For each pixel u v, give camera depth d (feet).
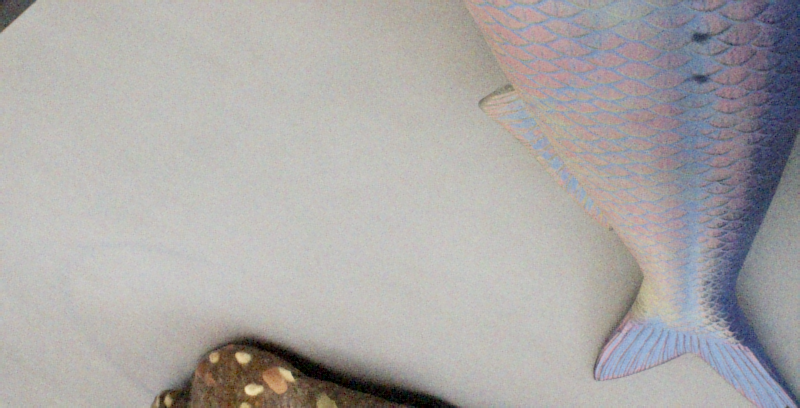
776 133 0.686
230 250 1.054
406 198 0.927
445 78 0.829
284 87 0.892
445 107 0.848
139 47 0.918
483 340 1.013
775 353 0.897
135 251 1.107
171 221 1.056
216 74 0.908
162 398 1.208
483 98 0.776
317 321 1.080
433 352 1.049
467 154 0.871
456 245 0.943
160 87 0.941
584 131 0.704
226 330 1.143
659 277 0.822
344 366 1.113
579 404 1.025
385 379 1.104
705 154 0.700
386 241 0.970
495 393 1.058
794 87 0.658
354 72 0.856
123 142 1.004
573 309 0.945
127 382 1.280
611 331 0.947
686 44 0.625
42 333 1.273
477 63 0.810
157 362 1.229
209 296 1.114
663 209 0.750
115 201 1.065
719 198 0.733
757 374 0.899
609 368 0.966
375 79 0.853
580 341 0.968
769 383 0.902
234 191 0.996
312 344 1.108
